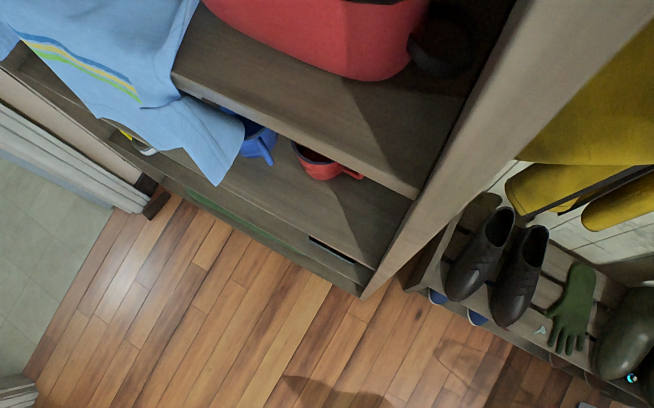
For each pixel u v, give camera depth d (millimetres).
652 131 356
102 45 247
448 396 1222
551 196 618
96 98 363
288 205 585
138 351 1329
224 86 229
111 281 1401
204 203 1270
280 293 1348
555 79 72
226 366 1298
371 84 222
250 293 1355
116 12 245
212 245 1406
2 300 1413
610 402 1168
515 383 1213
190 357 1313
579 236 957
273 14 189
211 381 1288
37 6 259
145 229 1441
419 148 211
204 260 1395
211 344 1320
